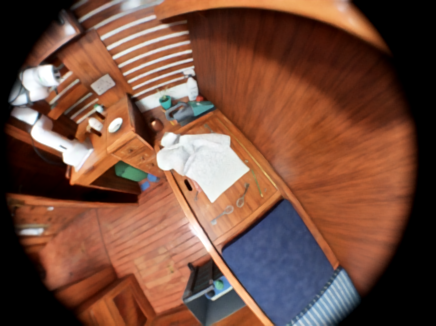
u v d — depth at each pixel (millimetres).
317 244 339
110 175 749
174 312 525
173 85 779
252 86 399
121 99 640
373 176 138
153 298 604
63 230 832
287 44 188
